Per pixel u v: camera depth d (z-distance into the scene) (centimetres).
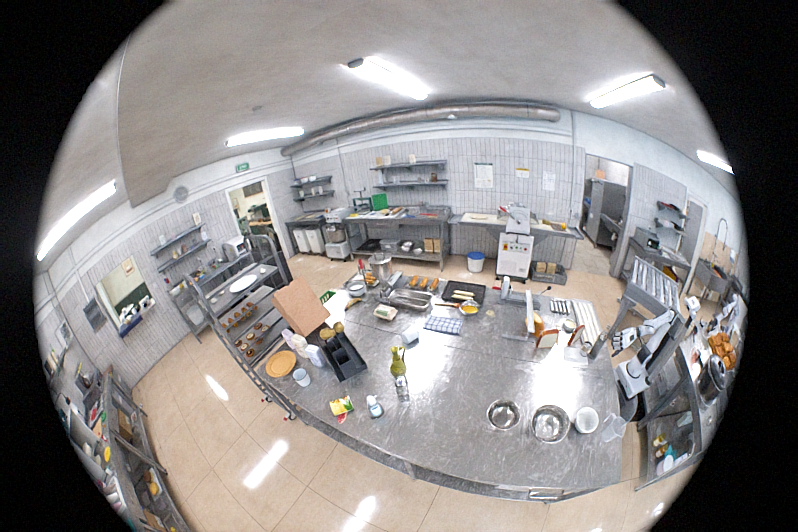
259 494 100.0
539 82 126.2
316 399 104.2
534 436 65.5
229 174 329.7
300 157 442.1
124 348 161.5
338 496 108.6
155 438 109.2
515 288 297.2
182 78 33.6
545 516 62.4
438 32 72.5
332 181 447.2
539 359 103.2
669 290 111.1
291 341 132.9
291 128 283.2
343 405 92.9
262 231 561.8
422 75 151.8
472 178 324.1
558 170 247.2
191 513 53.0
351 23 58.7
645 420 70.2
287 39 46.6
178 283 270.8
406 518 91.3
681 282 181.9
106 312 131.6
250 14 21.1
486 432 77.4
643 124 93.4
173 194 234.6
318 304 148.6
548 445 62.0
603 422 57.3
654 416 59.4
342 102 214.8
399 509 98.3
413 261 410.7
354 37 74.5
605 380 75.3
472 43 81.9
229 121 147.5
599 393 71.2
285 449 142.6
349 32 67.8
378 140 355.5
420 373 112.8
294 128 289.6
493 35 65.9
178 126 73.1
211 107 77.9
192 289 117.2
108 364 120.6
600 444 49.1
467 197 345.6
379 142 357.1
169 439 117.8
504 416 81.4
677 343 47.4
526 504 78.3
